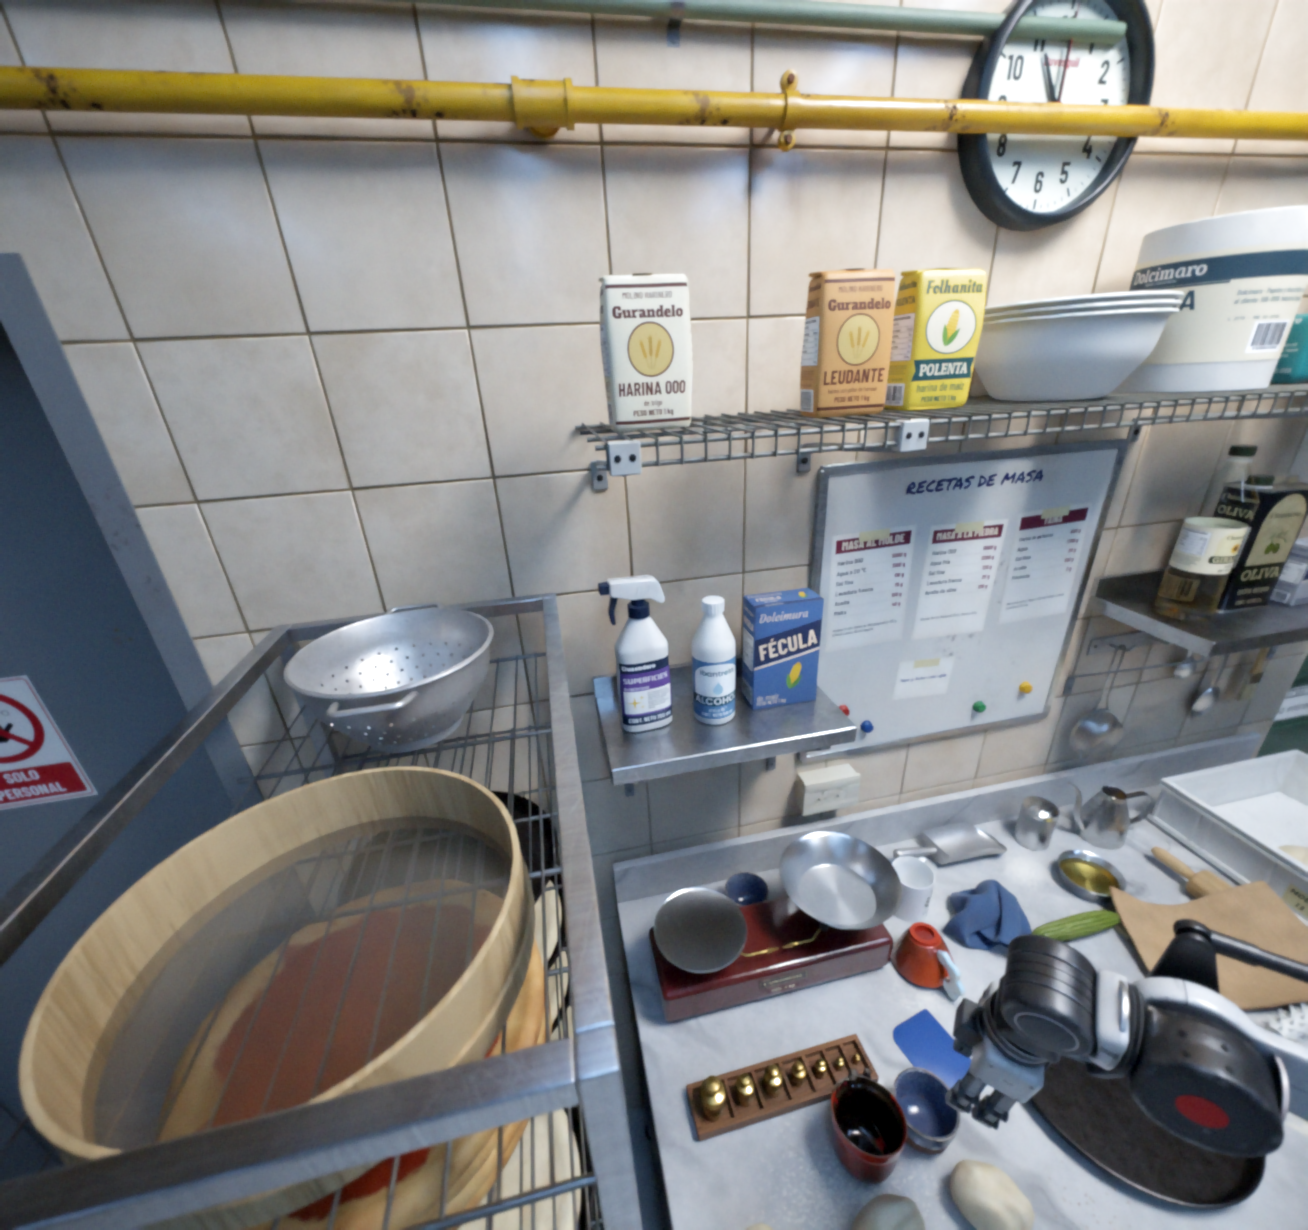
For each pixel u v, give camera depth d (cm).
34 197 61.3
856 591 103.6
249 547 79.8
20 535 90.4
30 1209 23.8
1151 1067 44.0
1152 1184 75.1
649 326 61.4
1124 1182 73.8
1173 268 76.1
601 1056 28.1
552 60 65.7
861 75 72.7
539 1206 60.5
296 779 96.0
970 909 106.3
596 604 94.7
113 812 46.7
